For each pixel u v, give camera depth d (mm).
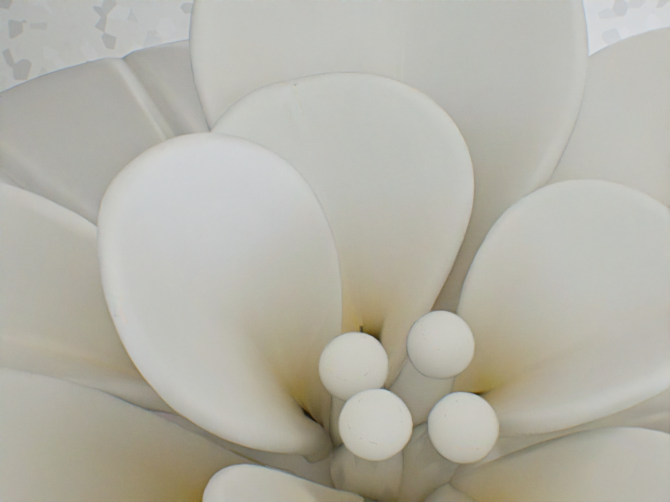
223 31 100
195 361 83
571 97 98
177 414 95
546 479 89
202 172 85
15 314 98
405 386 93
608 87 103
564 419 86
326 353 89
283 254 90
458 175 96
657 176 102
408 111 97
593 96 103
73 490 90
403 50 104
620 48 104
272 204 88
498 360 96
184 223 85
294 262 90
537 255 95
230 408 83
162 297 83
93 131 120
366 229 98
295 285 91
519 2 101
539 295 95
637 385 85
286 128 98
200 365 84
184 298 85
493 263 95
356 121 98
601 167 103
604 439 87
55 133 120
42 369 94
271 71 101
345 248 98
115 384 93
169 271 84
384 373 89
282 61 101
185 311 85
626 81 103
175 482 93
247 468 84
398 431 85
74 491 90
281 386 92
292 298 91
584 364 91
